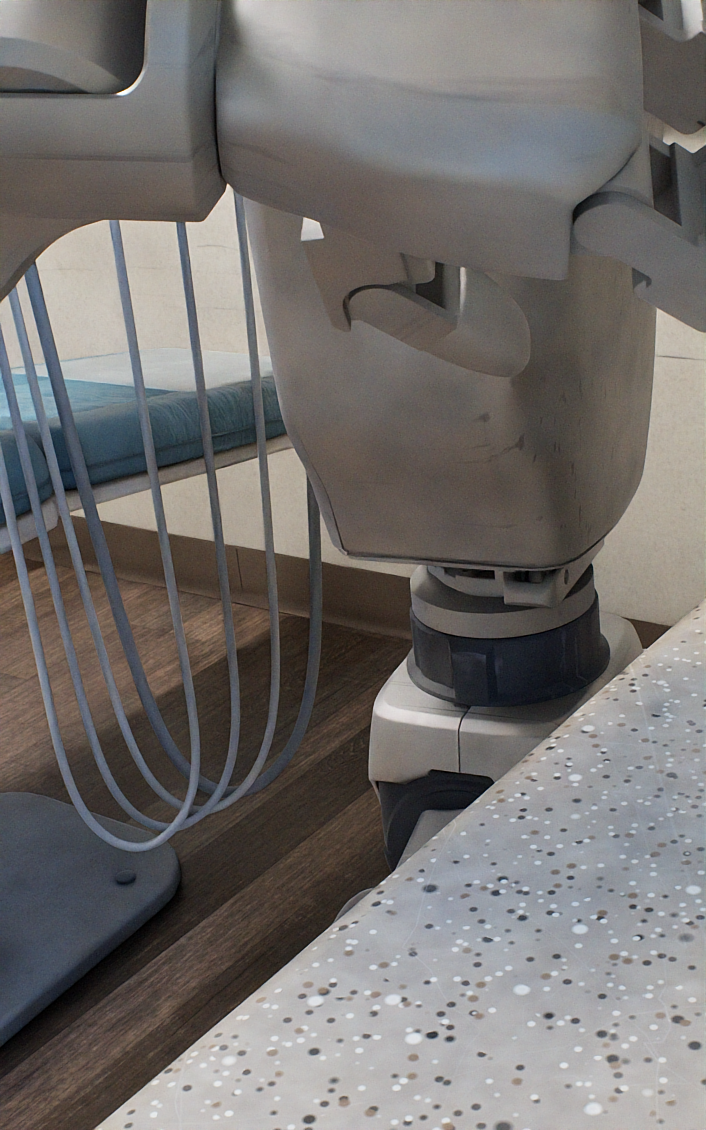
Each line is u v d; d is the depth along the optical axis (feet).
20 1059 5.577
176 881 6.452
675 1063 0.878
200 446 6.050
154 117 1.000
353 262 1.194
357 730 7.591
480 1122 0.853
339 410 2.038
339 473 2.120
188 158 1.019
